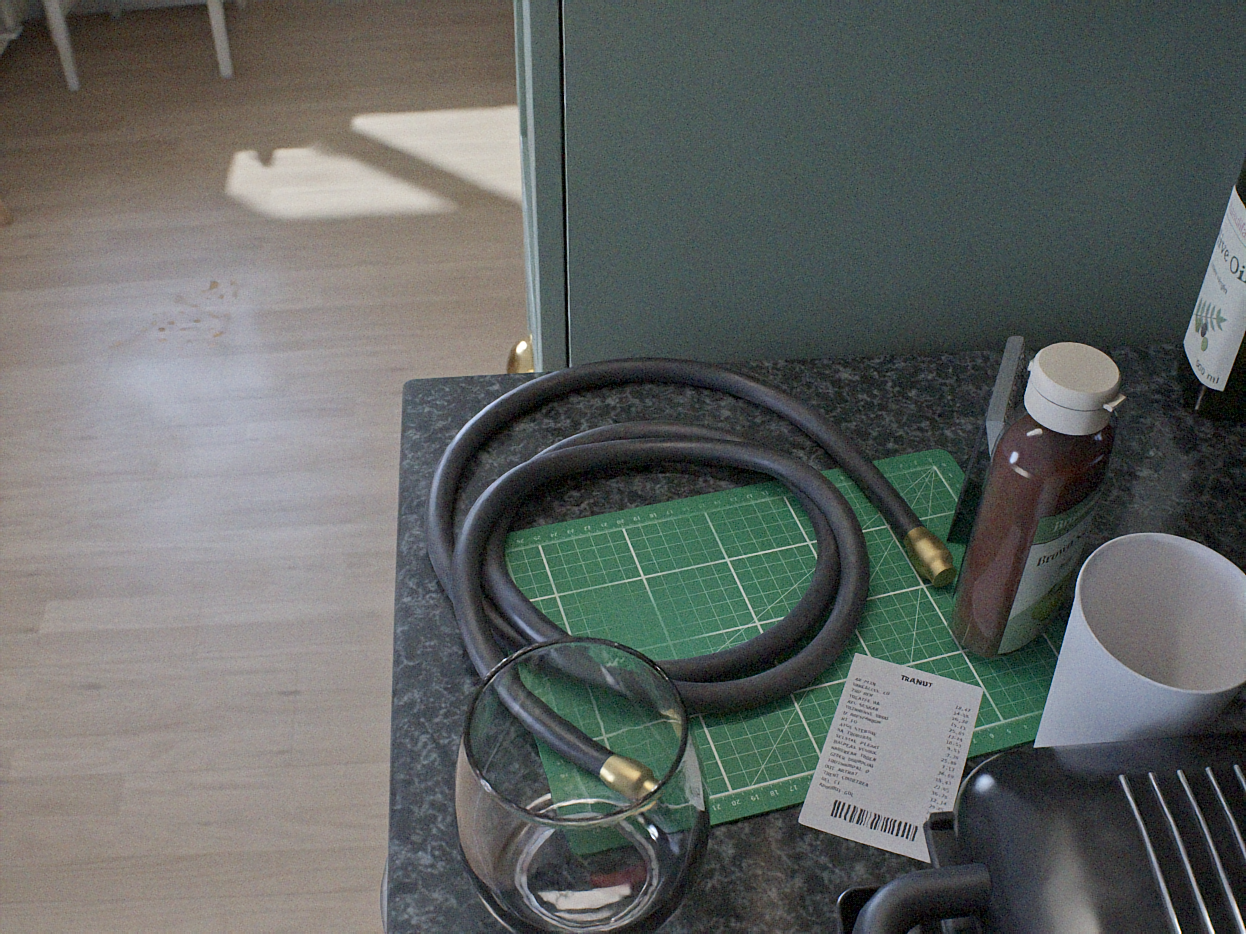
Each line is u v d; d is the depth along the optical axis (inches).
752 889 24.56
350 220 107.12
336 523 82.18
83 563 79.57
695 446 32.33
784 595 29.76
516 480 30.82
